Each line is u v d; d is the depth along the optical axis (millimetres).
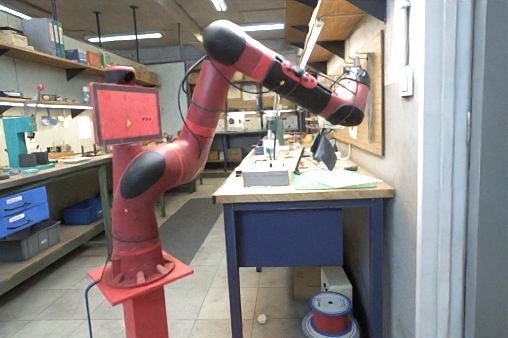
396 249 1101
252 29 5786
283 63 807
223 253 2633
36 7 4379
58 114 2881
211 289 2077
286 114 7069
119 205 858
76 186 3089
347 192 1100
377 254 1152
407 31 930
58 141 2866
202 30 5995
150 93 976
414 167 922
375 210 1132
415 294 949
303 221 1216
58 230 2368
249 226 1233
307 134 3207
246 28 5714
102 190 2505
